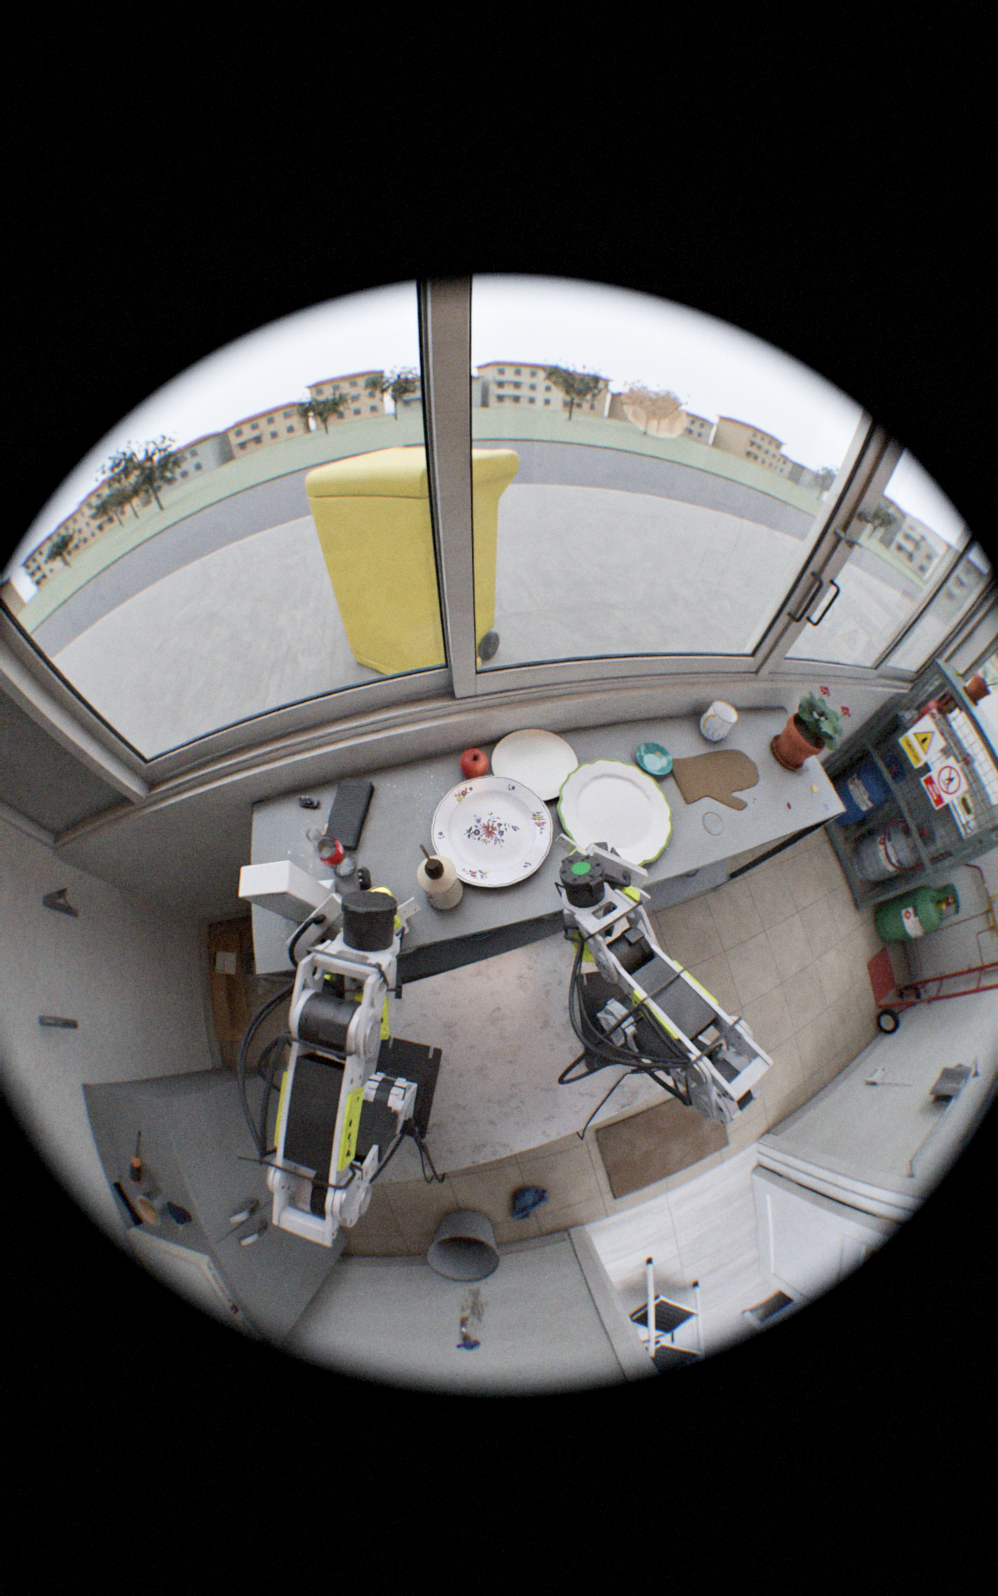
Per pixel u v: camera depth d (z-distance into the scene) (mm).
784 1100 1158
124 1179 343
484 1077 637
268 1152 223
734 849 769
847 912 1555
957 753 951
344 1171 236
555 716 851
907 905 1257
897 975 1364
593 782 817
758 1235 800
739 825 796
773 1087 1196
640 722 912
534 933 1391
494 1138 582
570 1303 516
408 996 701
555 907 710
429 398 238
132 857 801
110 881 859
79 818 617
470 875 711
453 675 707
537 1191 1032
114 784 565
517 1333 404
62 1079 380
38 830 530
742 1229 851
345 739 756
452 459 313
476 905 708
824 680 940
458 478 342
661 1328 484
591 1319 419
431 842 759
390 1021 677
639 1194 1027
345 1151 232
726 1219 901
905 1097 641
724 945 1503
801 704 756
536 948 750
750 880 1638
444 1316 501
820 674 921
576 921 485
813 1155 746
